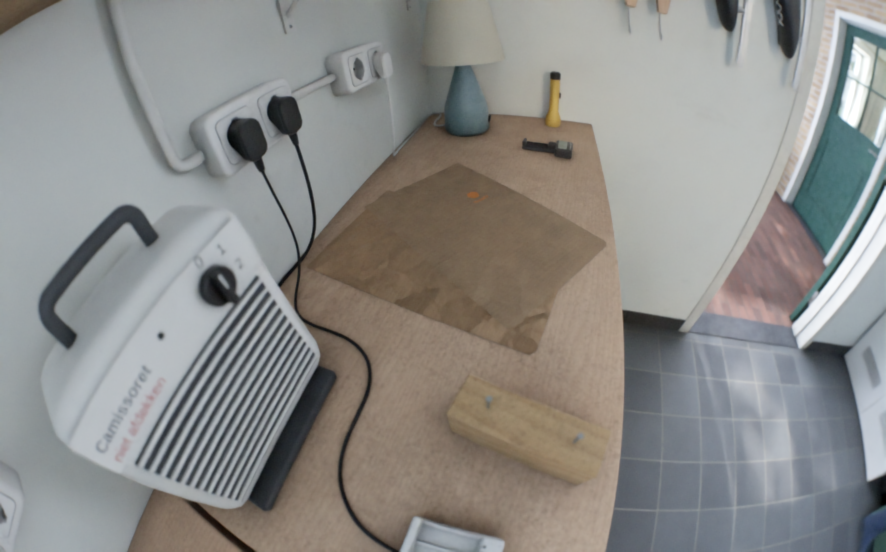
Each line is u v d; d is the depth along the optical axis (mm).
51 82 95
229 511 233
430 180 630
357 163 627
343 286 451
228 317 205
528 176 611
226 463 201
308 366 308
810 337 904
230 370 209
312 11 383
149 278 150
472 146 732
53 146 121
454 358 354
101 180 182
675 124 700
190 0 197
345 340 385
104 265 200
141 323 136
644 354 1217
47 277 137
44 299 91
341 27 461
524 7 633
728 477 742
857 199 913
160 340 150
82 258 118
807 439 666
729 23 383
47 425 119
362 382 343
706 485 758
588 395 301
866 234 518
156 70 202
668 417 998
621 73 670
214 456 189
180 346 166
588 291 397
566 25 633
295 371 290
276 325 255
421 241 497
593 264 429
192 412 172
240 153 307
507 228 498
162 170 250
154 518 207
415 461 276
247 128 289
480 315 390
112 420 110
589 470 204
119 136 189
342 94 500
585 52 669
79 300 174
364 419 311
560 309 383
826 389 763
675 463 862
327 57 451
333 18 434
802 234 1565
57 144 124
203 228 185
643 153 807
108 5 108
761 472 689
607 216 502
